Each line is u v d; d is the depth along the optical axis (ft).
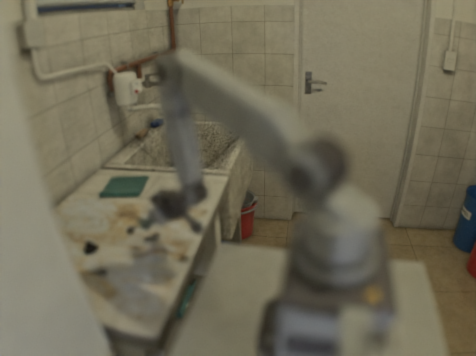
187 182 2.080
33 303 1.360
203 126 5.805
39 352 1.371
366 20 5.889
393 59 6.149
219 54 6.477
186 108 1.891
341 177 1.399
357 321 1.242
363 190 7.732
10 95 1.168
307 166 1.334
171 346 3.492
